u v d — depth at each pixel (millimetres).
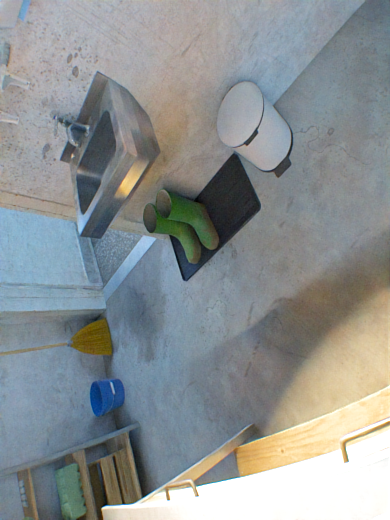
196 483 1642
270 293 1375
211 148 1506
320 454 962
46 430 1944
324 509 343
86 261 2664
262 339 1391
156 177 1513
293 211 1313
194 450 1673
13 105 912
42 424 1944
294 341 1269
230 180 1599
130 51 948
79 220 1068
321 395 1159
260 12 1000
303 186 1283
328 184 1197
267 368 1360
